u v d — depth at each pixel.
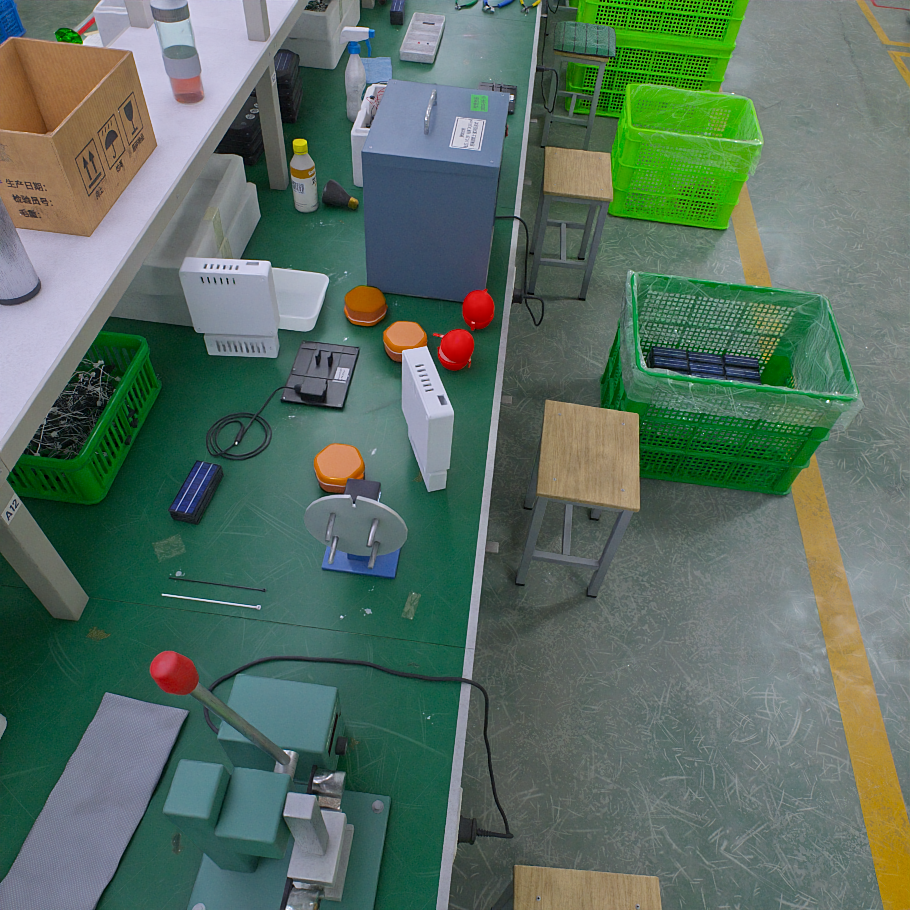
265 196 1.834
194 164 1.279
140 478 1.272
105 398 1.266
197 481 1.241
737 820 1.681
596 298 2.844
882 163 3.650
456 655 1.103
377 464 1.322
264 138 1.754
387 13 2.594
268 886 0.888
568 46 3.170
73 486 1.186
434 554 1.211
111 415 1.222
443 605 1.154
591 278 2.921
